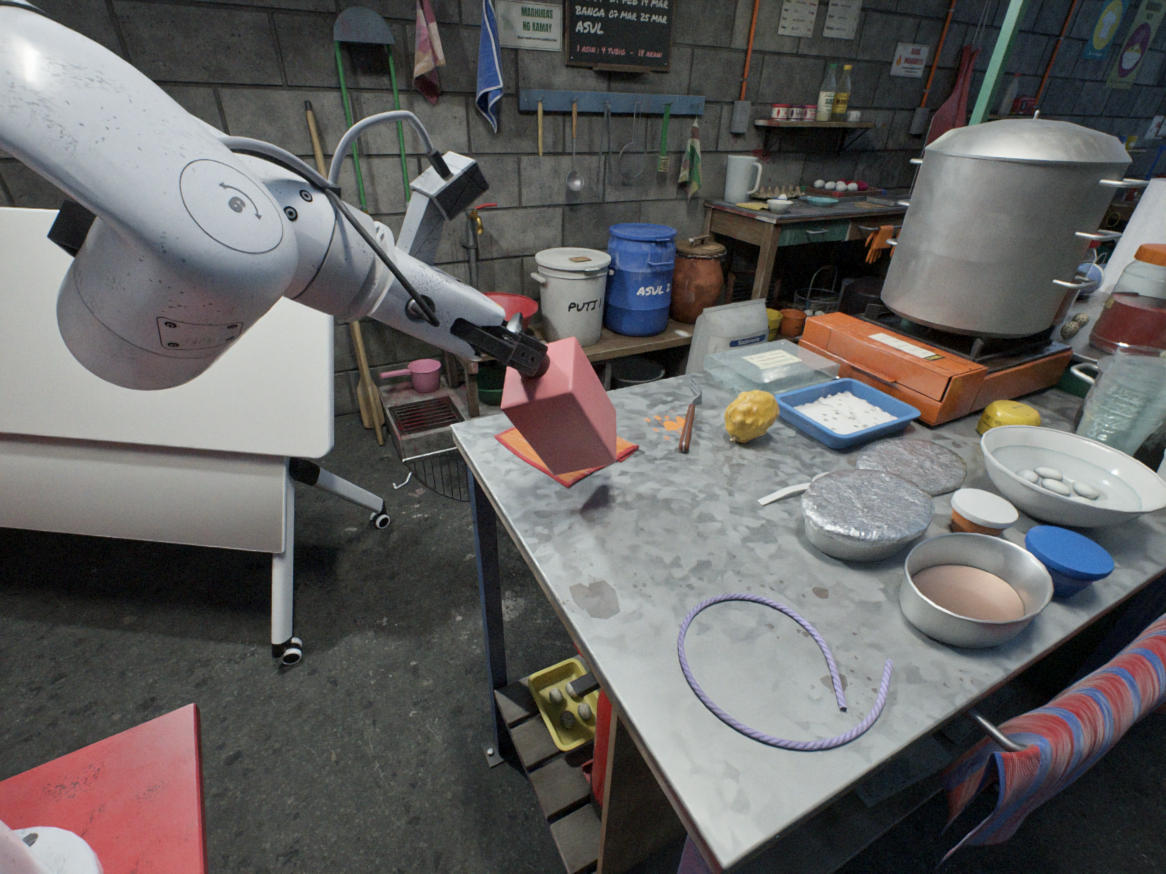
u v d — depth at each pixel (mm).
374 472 2049
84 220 255
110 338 266
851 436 732
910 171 3293
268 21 1697
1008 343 914
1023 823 1100
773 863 823
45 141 200
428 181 400
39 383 1250
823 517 562
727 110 2551
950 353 864
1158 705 563
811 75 2668
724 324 2278
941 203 813
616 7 2114
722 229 2672
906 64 2895
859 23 2655
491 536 866
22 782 359
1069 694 501
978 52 3016
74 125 205
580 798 892
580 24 2085
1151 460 720
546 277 2221
